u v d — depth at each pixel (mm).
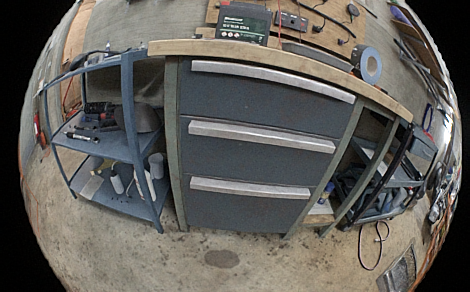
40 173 624
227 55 341
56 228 428
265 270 726
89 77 737
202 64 350
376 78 429
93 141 534
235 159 540
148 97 877
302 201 661
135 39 665
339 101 425
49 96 681
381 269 617
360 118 936
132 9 534
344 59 735
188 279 624
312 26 619
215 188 565
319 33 637
